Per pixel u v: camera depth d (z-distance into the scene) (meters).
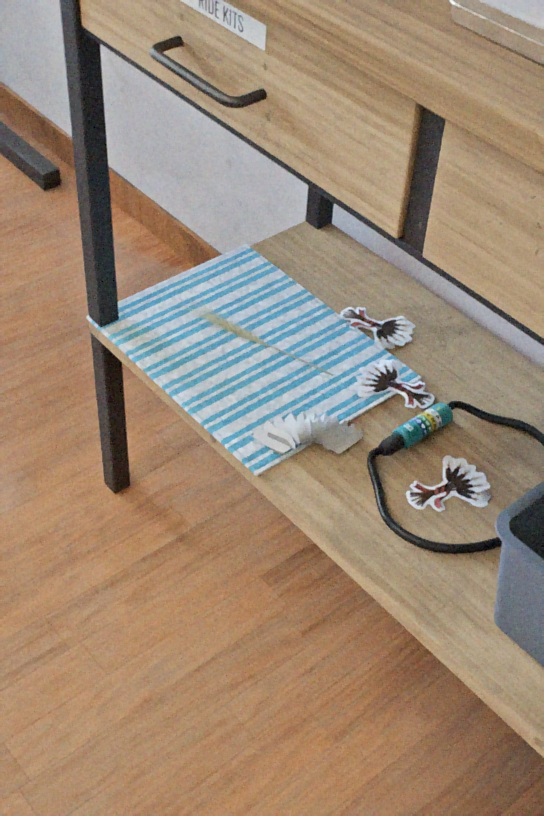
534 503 1.042
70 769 1.329
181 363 1.373
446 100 0.743
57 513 1.613
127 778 1.324
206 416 1.308
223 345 1.401
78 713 1.383
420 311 1.474
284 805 1.308
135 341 1.399
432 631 1.109
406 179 0.849
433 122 0.804
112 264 1.363
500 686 1.067
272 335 1.419
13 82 2.335
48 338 1.890
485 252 0.814
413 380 1.369
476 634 1.109
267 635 1.478
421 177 0.839
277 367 1.375
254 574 1.549
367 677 1.438
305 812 1.303
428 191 0.840
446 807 1.315
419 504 1.227
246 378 1.359
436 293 1.557
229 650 1.458
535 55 0.752
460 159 0.793
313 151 0.922
